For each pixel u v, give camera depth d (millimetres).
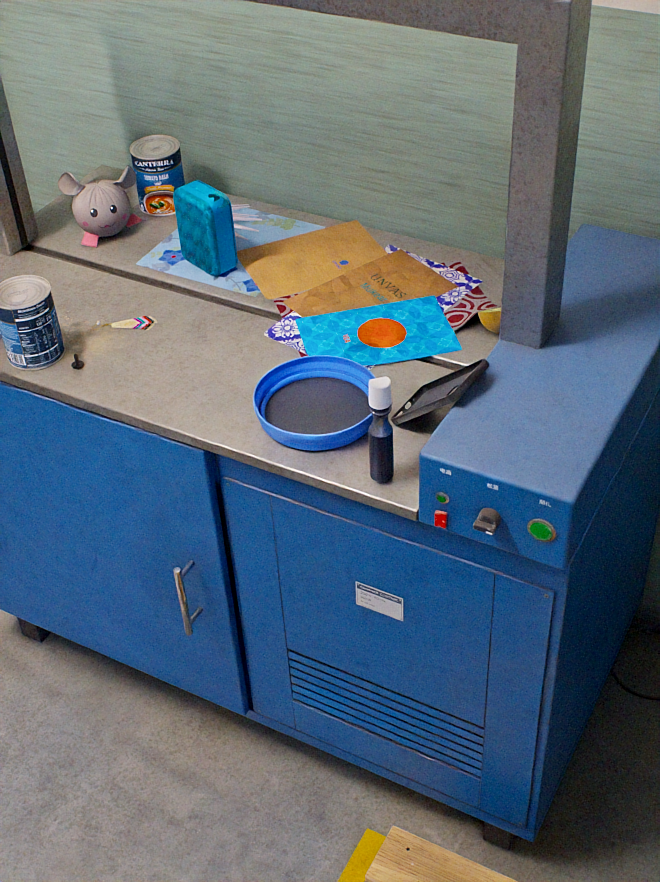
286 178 2094
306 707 1954
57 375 1747
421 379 1698
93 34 2108
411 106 1879
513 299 1543
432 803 2053
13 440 1861
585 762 2100
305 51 1913
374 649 1754
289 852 1995
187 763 2138
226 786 2098
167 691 2262
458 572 1551
